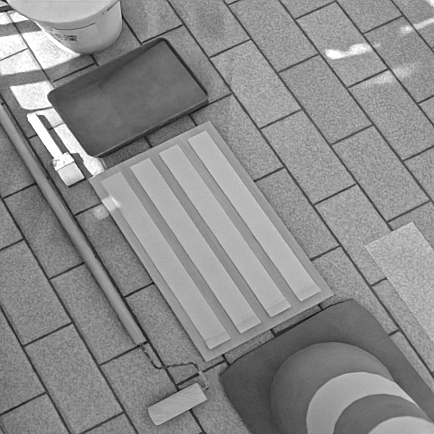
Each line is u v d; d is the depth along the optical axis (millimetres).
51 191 1101
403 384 1017
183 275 1072
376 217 1113
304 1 1224
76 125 1152
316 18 1215
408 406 680
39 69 1187
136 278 1085
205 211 1101
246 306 1059
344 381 803
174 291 1065
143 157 1129
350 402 724
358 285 1082
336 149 1146
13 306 1073
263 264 1079
